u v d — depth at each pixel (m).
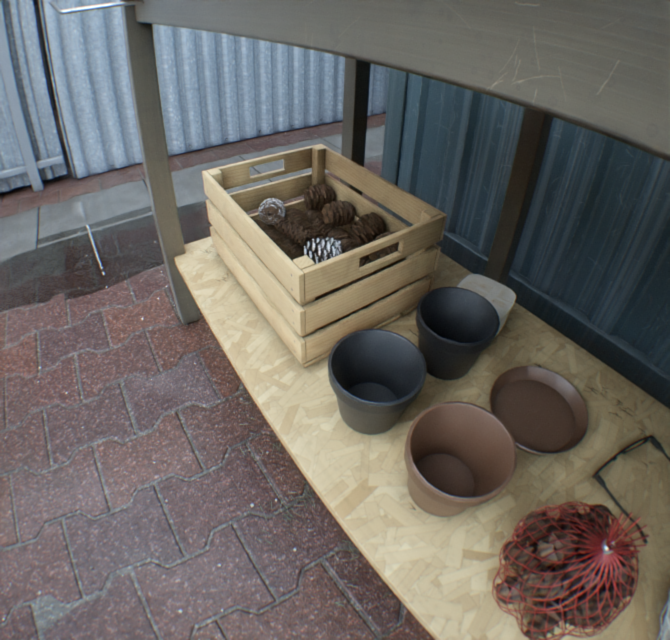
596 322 0.861
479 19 0.120
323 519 0.594
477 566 0.361
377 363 0.597
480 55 0.124
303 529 0.576
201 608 0.440
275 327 0.682
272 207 0.871
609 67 0.090
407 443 0.417
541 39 0.104
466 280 0.755
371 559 0.380
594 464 0.461
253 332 0.707
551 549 0.278
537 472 0.464
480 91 0.131
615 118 0.093
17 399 0.730
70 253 1.240
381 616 0.444
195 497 0.613
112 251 1.264
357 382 0.608
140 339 0.941
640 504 0.390
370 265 0.620
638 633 0.242
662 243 0.693
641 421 0.510
